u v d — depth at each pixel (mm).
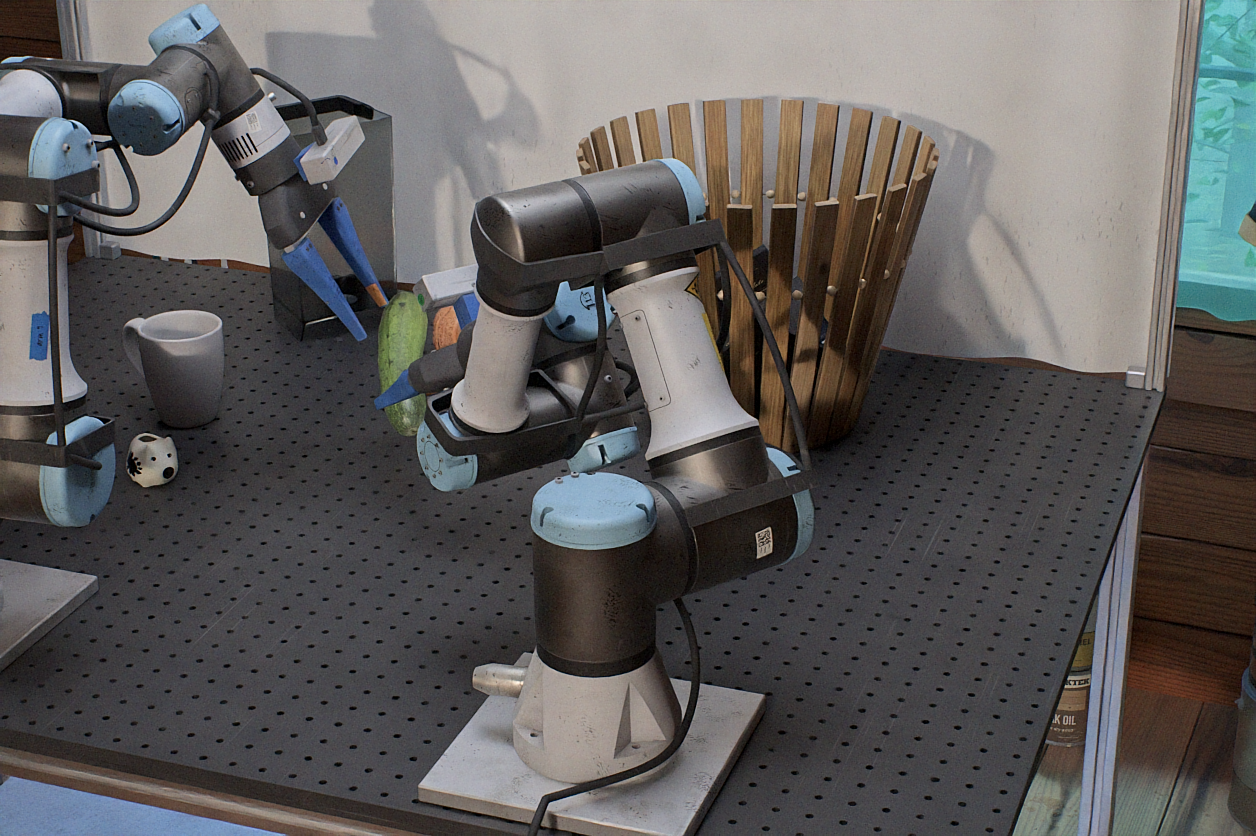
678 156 2319
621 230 1658
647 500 1604
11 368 1740
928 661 1823
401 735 1730
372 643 1860
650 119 2296
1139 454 2180
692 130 2414
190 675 1816
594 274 1669
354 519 2070
